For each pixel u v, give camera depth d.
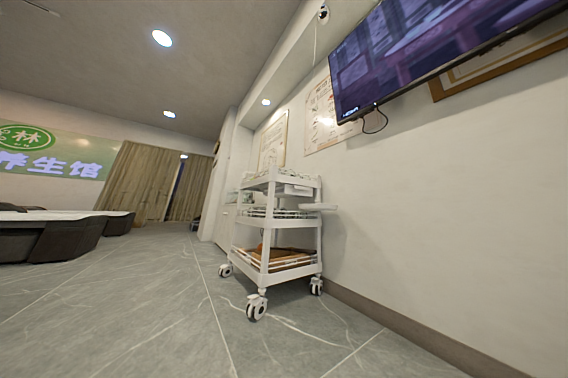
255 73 2.004
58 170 2.510
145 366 0.391
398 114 0.698
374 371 0.396
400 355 0.444
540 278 0.353
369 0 0.952
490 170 0.448
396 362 0.423
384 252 0.618
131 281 0.835
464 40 0.471
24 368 0.377
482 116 0.485
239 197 1.095
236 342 0.470
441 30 0.520
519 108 0.431
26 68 2.037
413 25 0.592
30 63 1.962
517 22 0.394
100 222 1.383
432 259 0.503
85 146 2.738
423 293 0.502
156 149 3.312
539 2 0.372
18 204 2.244
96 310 0.594
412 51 0.584
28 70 2.066
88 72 2.068
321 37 1.161
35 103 2.548
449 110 0.555
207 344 0.460
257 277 0.648
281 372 0.387
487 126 0.472
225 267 0.927
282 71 1.452
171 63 1.902
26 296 0.670
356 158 0.825
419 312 0.499
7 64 1.987
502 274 0.394
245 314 0.598
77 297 0.674
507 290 0.383
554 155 0.373
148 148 3.211
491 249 0.416
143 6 1.371
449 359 0.425
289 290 0.792
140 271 0.968
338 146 0.949
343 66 0.856
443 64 0.505
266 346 0.460
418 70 0.560
